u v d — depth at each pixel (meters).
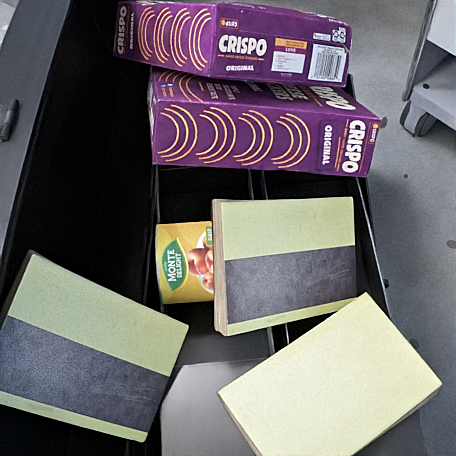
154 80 0.570
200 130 0.525
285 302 0.521
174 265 0.526
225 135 0.531
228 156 0.541
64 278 0.425
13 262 0.480
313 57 0.536
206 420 0.494
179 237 0.535
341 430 0.470
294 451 0.462
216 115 0.521
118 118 0.745
